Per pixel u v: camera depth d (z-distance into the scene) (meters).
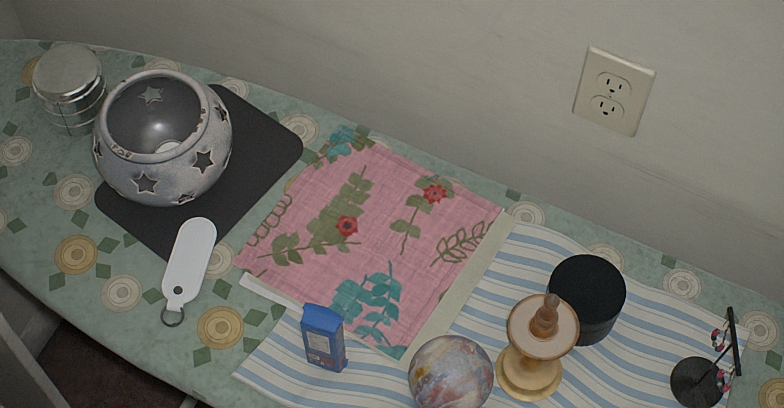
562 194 1.287
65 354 2.055
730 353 1.115
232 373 1.097
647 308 1.139
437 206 1.189
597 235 1.183
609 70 1.058
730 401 1.092
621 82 1.062
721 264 1.248
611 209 1.264
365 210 1.187
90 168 1.213
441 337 1.036
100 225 1.178
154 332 1.119
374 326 1.122
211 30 1.350
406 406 1.083
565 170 1.244
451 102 1.240
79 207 1.188
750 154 1.066
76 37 1.534
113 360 2.053
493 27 1.097
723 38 0.955
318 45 1.269
